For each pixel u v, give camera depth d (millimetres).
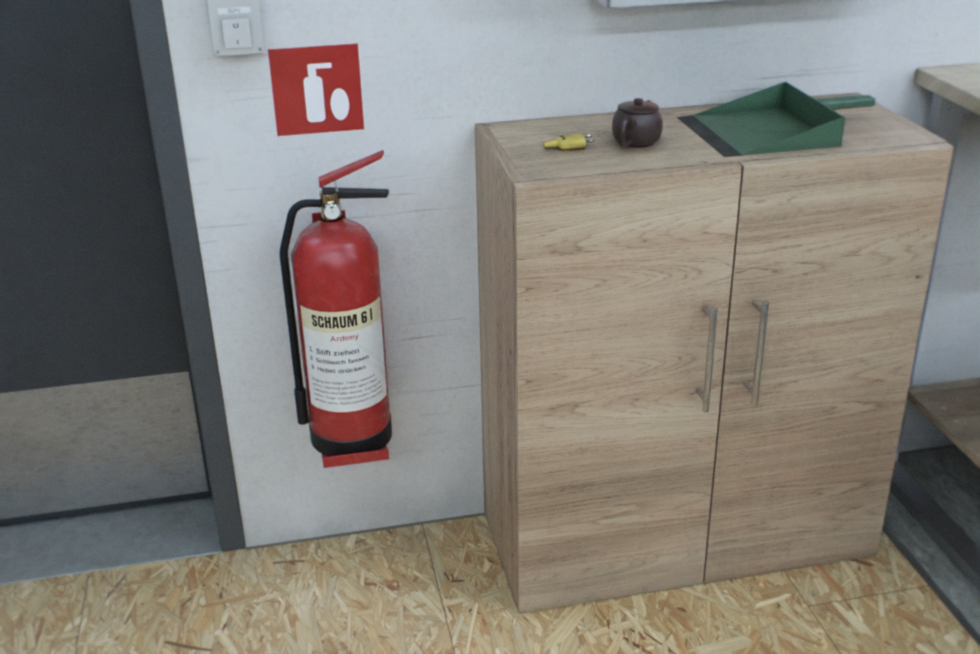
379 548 2269
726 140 1852
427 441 2253
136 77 1976
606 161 1777
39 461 2284
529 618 2082
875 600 2109
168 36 1788
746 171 1759
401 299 2093
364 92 1897
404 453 2255
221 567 2225
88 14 1911
